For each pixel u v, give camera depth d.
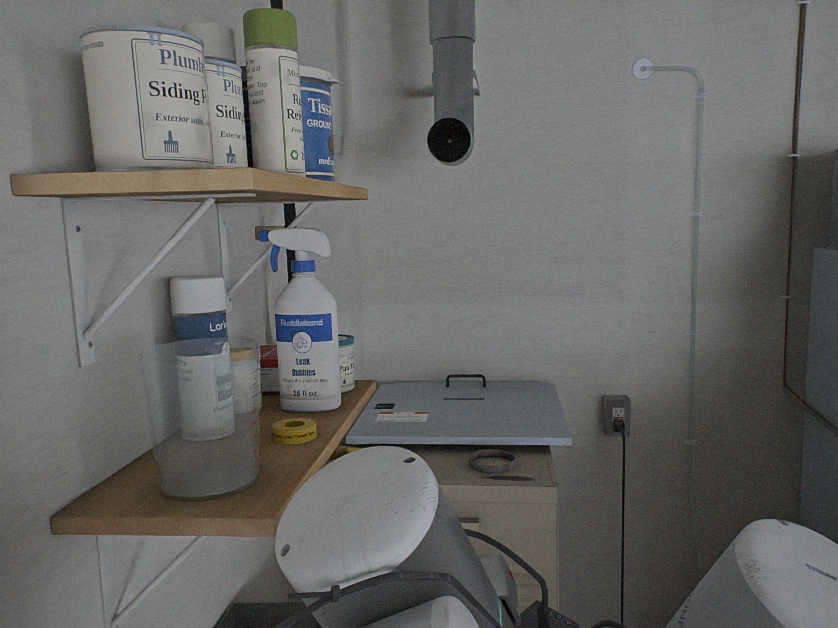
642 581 2.216
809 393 1.951
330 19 1.822
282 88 0.856
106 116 0.625
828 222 1.996
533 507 1.425
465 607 0.358
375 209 2.124
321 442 0.859
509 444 1.610
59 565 0.688
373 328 2.182
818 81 1.944
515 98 2.032
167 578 0.904
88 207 0.740
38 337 0.659
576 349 2.125
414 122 2.072
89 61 0.626
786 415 2.091
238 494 0.706
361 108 2.082
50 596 0.675
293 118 0.870
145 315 0.852
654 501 2.173
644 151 2.017
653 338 2.096
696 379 2.102
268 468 0.776
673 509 2.170
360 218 2.133
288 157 0.870
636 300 2.084
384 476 0.391
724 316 2.065
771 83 1.956
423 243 2.125
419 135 2.077
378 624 0.342
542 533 1.432
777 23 1.932
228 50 0.894
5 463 0.615
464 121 1.733
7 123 0.624
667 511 2.173
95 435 0.747
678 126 1.998
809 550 0.428
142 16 0.861
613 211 2.052
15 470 0.627
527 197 2.071
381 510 0.370
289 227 1.068
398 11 2.030
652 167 2.022
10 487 0.621
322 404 0.988
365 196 1.108
